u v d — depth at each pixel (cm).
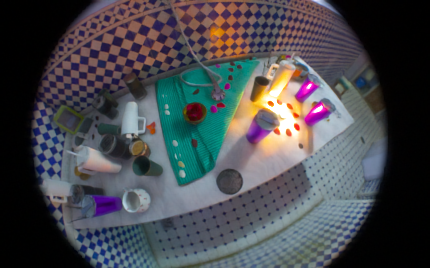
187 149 51.4
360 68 147.4
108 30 32.9
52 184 27.4
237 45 66.2
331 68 119.4
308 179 113.9
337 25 54.1
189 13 41.4
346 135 133.5
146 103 64.5
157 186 46.3
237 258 77.2
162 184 46.7
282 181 115.9
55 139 43.0
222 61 75.1
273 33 61.9
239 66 70.4
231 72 69.1
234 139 54.0
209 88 63.7
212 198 44.2
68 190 35.4
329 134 53.1
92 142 55.4
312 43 73.8
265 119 39.1
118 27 34.2
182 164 47.9
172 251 89.1
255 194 112.5
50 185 26.2
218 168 49.0
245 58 77.9
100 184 45.7
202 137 51.9
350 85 187.7
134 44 45.1
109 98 56.7
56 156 41.4
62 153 46.5
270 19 51.8
